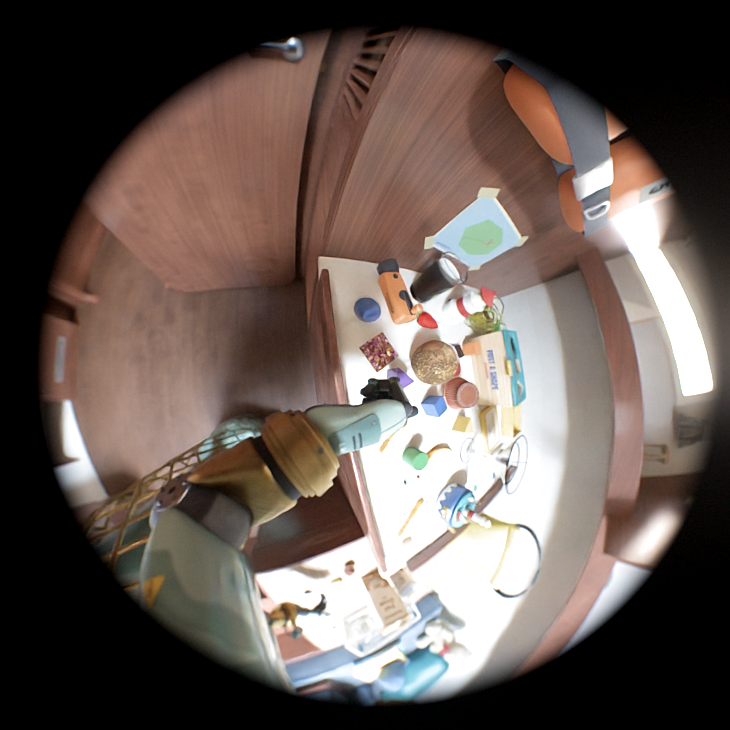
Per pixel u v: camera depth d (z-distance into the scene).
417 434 0.318
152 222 0.218
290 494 0.071
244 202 0.342
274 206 0.401
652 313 0.150
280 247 0.599
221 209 0.326
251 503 0.062
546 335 0.483
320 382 0.561
